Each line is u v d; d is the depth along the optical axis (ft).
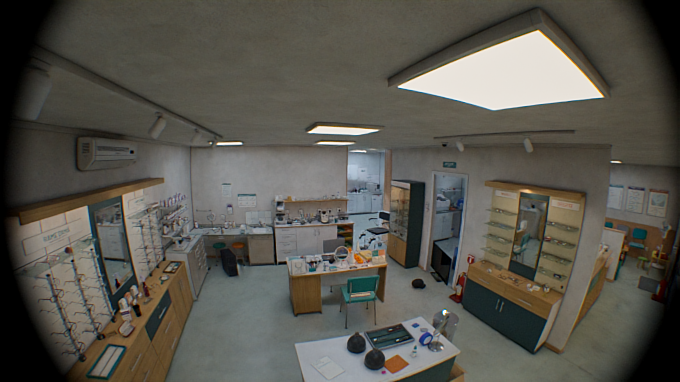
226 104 3.833
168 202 9.925
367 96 3.610
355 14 1.335
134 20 0.931
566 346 5.898
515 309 7.507
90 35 0.872
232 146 16.292
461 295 11.644
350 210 32.666
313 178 18.490
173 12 1.003
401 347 5.281
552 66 1.347
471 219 12.017
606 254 6.923
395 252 17.396
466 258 12.188
